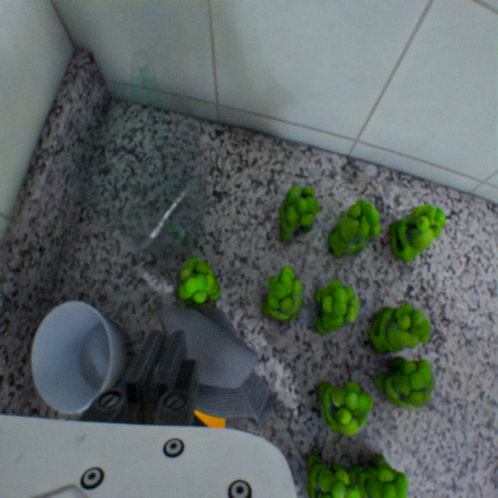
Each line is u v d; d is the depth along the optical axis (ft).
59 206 0.885
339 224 0.903
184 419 0.326
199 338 0.596
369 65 0.735
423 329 0.733
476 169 0.937
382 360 0.902
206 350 0.584
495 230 1.011
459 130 0.823
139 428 0.246
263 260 0.959
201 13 0.723
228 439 0.239
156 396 0.373
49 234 0.859
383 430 0.856
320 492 0.715
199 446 0.232
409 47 0.660
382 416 0.865
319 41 0.716
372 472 0.771
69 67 0.873
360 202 0.834
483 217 1.020
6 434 0.225
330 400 0.786
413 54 0.672
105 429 0.242
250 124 1.055
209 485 0.202
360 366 0.896
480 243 0.998
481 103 0.720
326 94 0.856
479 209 1.027
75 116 0.882
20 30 0.666
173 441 0.232
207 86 0.943
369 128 0.927
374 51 0.697
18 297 0.763
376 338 0.861
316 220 0.995
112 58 0.918
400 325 0.759
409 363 0.750
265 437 0.845
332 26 0.673
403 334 0.759
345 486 0.664
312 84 0.838
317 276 0.953
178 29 0.779
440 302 0.947
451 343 0.918
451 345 0.916
